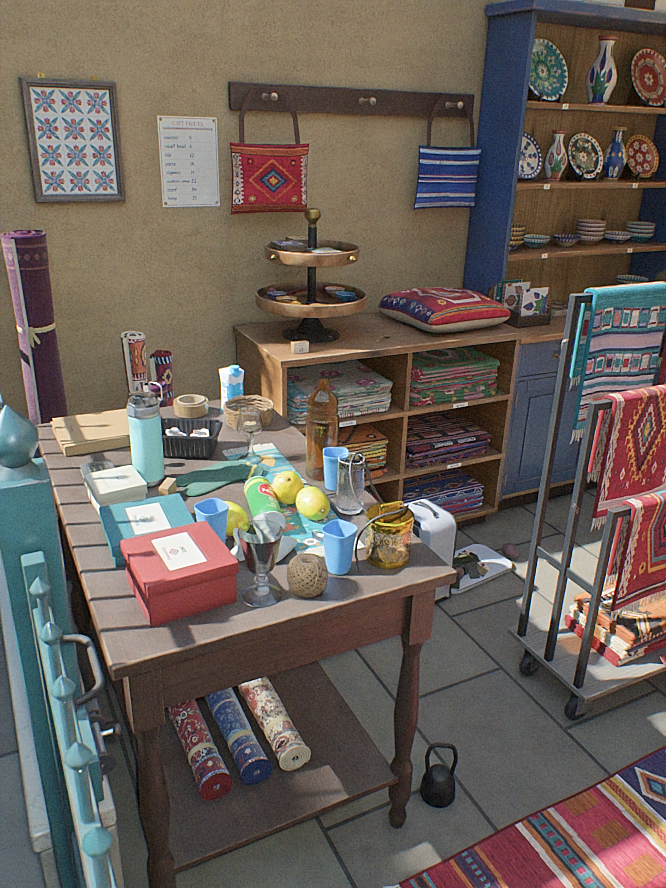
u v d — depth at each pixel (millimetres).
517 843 1859
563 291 3609
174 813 1695
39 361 2482
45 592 918
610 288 1997
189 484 1882
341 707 2015
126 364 2535
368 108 2809
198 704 2009
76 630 2571
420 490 3200
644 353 2132
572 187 3081
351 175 2901
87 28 2319
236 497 1837
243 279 2860
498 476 3222
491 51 2924
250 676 1478
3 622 1868
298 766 1822
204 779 1708
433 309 2823
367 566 1572
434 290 3081
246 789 1761
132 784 1991
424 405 2917
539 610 2760
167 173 2587
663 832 1901
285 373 2552
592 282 3673
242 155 2600
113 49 2372
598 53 3189
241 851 1821
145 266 2673
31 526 1020
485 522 3354
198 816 1689
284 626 1404
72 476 1913
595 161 3259
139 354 2536
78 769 681
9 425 974
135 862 1785
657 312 2093
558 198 3383
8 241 2310
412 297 2956
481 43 2941
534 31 2727
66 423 2141
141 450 1822
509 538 3232
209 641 1338
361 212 2979
